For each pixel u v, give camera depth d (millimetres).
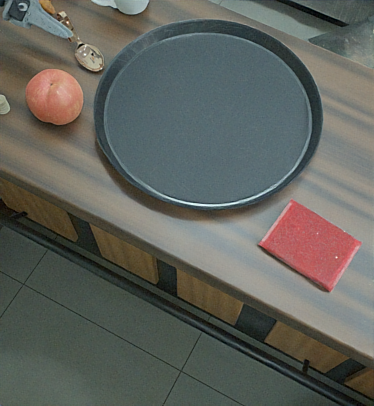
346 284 769
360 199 826
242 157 844
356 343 735
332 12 2218
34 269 1861
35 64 910
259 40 935
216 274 769
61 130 859
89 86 895
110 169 833
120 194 816
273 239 782
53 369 1726
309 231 788
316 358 1537
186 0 981
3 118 864
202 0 982
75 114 834
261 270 774
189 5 976
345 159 854
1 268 1858
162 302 1567
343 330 742
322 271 764
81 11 962
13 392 1694
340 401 1474
